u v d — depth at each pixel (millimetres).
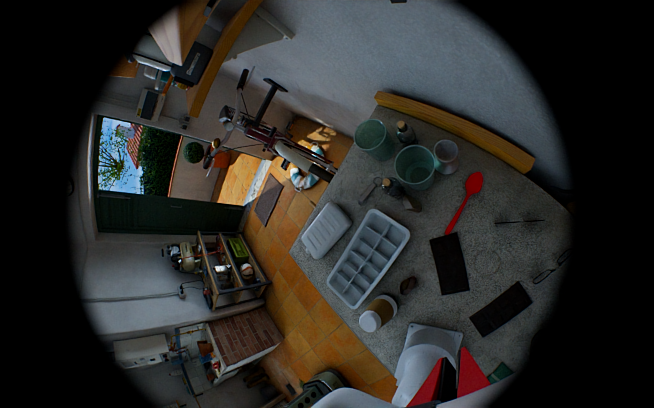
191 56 224
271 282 2117
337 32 257
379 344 389
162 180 3461
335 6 183
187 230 2227
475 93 202
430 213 350
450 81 221
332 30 256
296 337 1805
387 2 136
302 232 591
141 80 824
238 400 1739
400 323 365
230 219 2664
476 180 283
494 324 229
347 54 326
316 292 1666
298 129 2009
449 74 207
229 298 1950
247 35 272
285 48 416
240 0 212
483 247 273
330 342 1510
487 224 271
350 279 456
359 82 444
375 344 396
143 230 1713
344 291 450
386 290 399
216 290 1568
